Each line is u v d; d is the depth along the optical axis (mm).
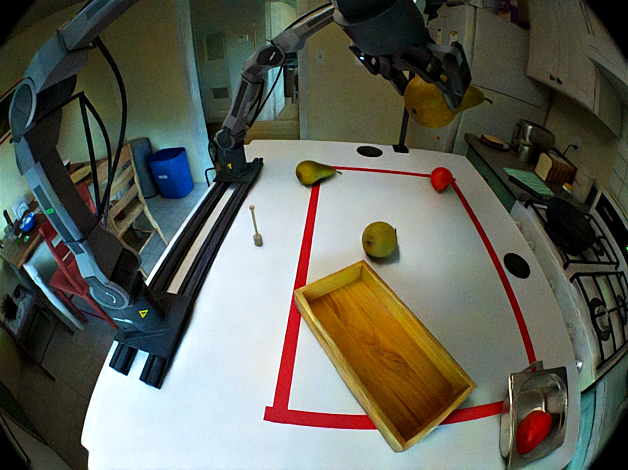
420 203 717
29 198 1158
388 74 259
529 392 292
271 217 670
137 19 1391
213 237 570
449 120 281
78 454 587
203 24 3008
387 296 436
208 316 452
